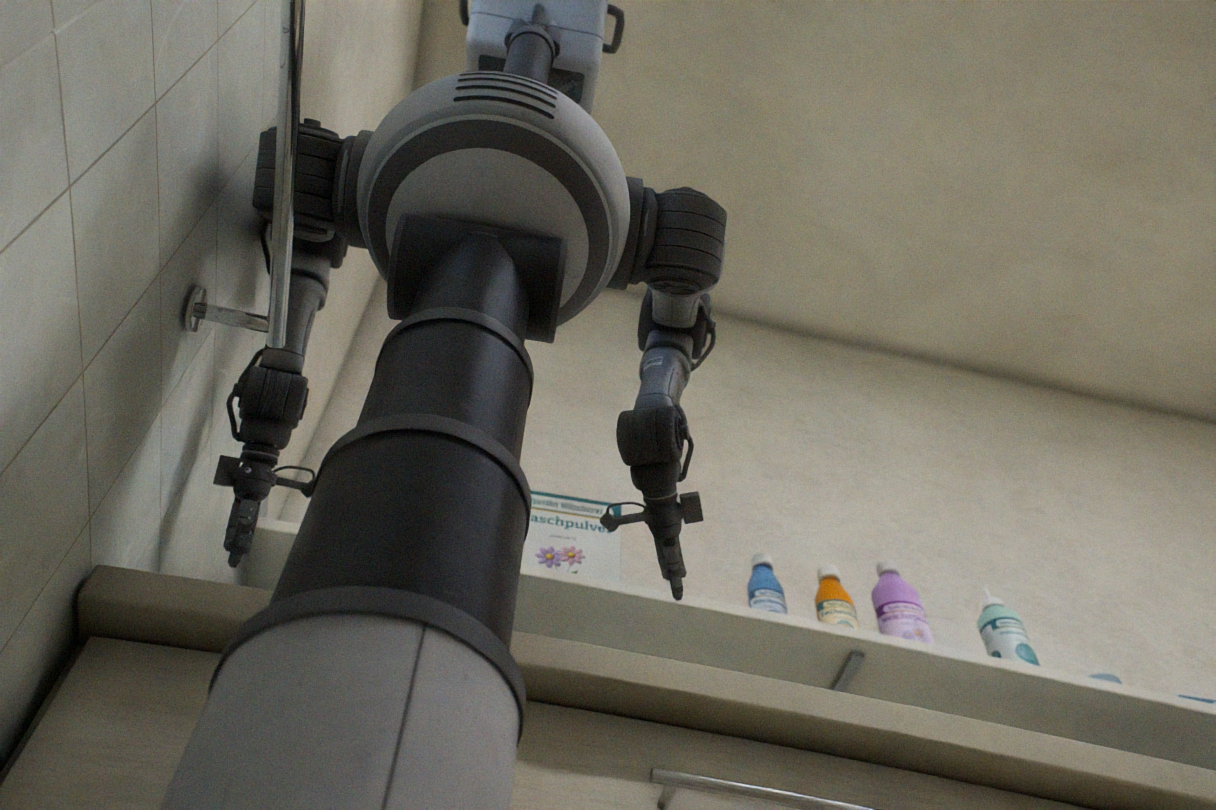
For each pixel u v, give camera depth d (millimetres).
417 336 724
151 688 870
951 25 2406
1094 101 2508
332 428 2088
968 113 2522
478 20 1381
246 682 473
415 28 2328
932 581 2181
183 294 989
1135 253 2738
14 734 836
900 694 1737
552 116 910
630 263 1009
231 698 470
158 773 817
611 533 1785
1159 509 2614
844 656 1686
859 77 2472
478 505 591
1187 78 2480
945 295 2812
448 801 441
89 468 849
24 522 751
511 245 862
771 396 2586
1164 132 2553
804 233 2707
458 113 896
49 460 768
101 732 833
